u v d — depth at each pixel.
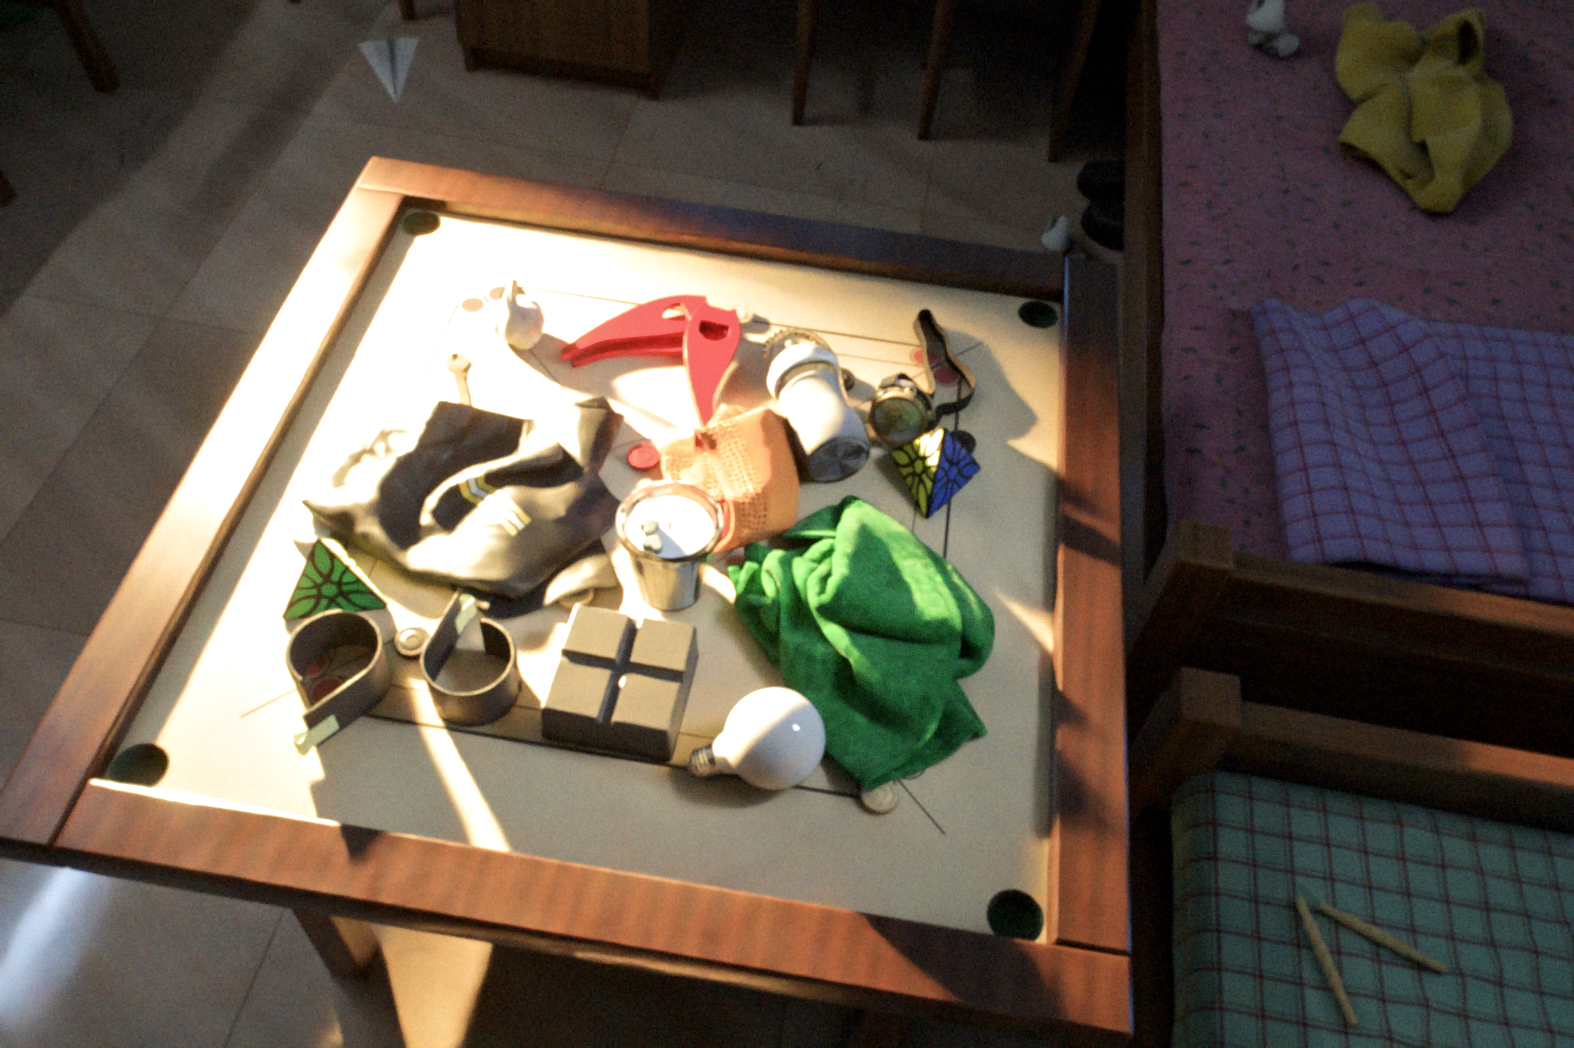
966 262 1.425
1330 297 1.644
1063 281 1.420
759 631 1.108
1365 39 1.939
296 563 1.144
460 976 1.481
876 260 1.418
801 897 0.980
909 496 1.235
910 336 1.374
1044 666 1.123
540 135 2.485
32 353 2.050
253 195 2.324
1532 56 2.033
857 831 1.016
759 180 2.438
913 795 1.038
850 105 2.609
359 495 1.152
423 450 1.193
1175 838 1.212
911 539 1.160
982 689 1.104
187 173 2.352
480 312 1.359
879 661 1.068
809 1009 1.481
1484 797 1.178
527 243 1.432
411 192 1.444
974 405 1.316
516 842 0.994
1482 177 1.828
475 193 1.449
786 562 1.129
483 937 0.952
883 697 1.058
